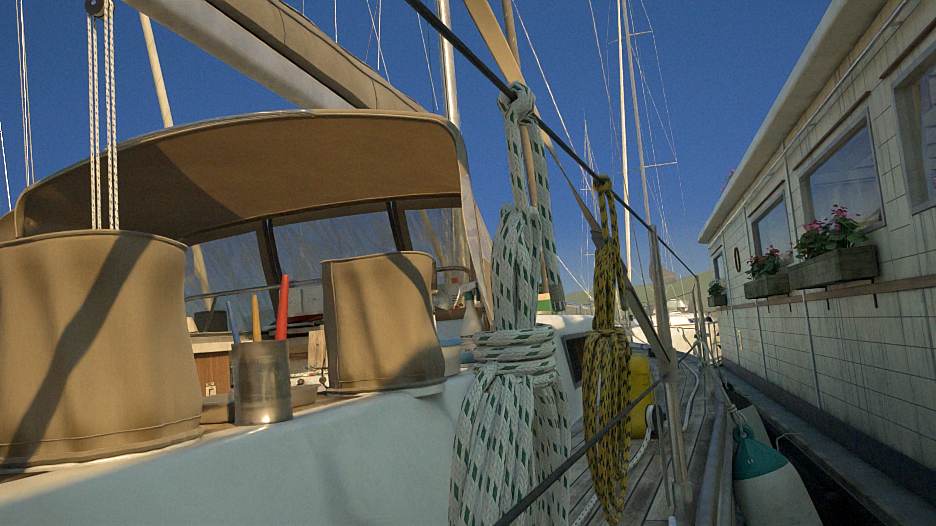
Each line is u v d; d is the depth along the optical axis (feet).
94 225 6.645
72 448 2.009
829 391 14.086
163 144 8.959
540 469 1.691
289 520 2.474
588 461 2.305
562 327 9.769
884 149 9.481
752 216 21.210
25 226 9.494
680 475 3.792
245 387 2.717
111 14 6.892
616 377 2.266
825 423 14.585
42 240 2.067
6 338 2.034
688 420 7.595
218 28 8.579
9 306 2.057
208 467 2.219
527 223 1.456
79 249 2.093
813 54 10.475
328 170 9.859
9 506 1.611
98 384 2.066
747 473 6.964
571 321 10.729
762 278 17.299
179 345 2.358
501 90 1.419
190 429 2.323
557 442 1.596
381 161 9.408
